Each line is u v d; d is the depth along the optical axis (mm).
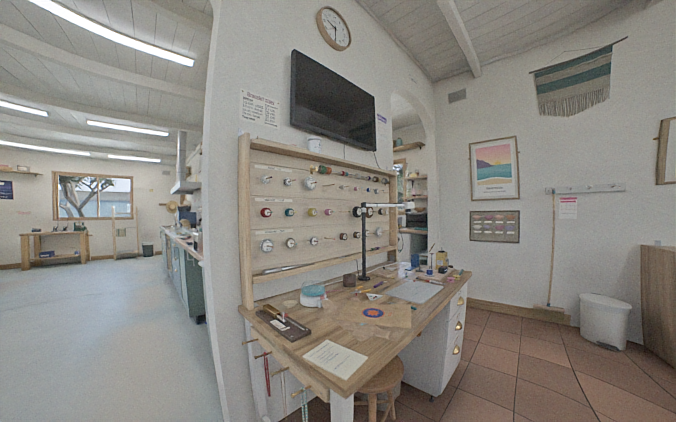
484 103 2216
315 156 1087
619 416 930
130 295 2632
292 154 1040
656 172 1346
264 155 966
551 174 1798
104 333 1677
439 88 2582
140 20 1324
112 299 2438
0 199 3668
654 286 1285
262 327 719
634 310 1413
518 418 912
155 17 1314
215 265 835
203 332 1900
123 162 5059
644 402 1008
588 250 1590
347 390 438
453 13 1429
